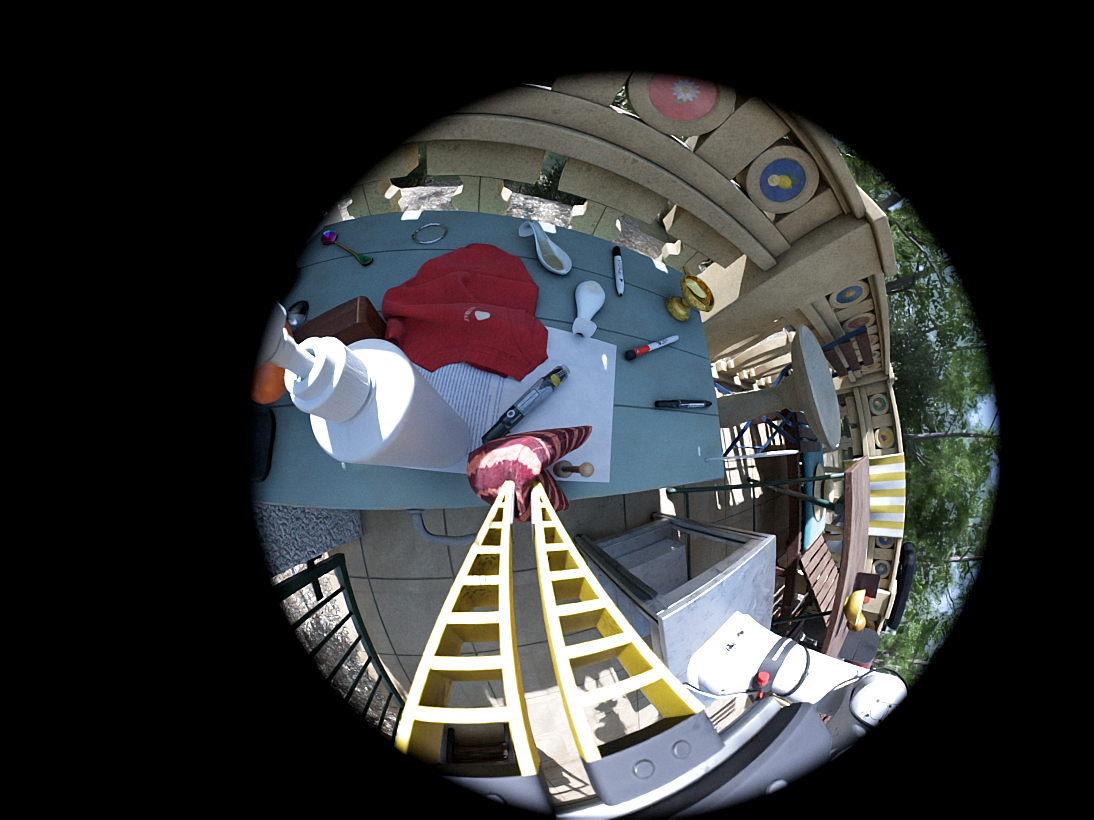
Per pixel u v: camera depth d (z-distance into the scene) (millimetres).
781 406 676
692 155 178
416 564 495
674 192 247
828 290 396
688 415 375
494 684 512
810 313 551
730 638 334
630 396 322
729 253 415
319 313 106
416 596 470
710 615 339
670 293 402
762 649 281
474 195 216
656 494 962
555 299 281
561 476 237
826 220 235
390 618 398
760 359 1065
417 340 185
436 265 180
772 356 996
